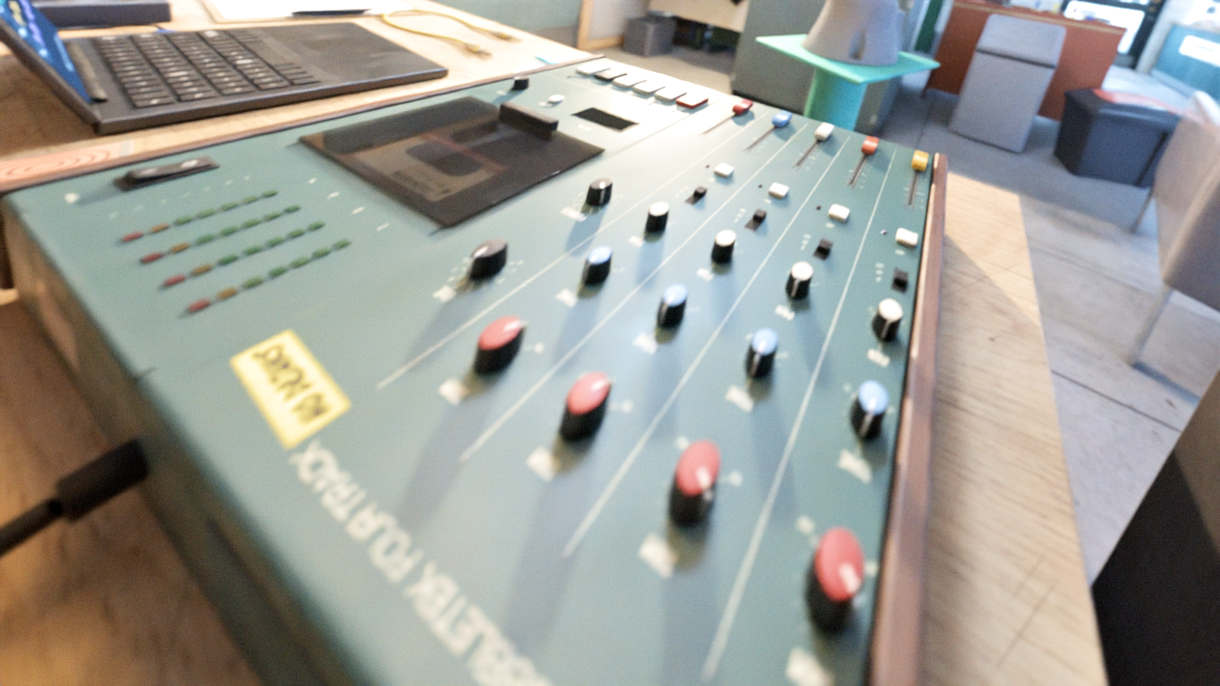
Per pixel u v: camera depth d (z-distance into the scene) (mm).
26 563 122
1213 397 184
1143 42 4622
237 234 177
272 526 99
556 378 140
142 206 184
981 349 241
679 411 136
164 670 109
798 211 250
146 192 192
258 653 100
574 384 139
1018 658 132
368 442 117
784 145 333
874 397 139
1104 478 651
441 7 835
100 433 152
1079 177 1717
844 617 94
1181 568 171
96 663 109
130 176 196
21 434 149
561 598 95
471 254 173
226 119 355
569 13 2257
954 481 176
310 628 87
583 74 423
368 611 89
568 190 238
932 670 127
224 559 105
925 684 125
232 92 371
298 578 92
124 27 512
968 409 206
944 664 129
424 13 765
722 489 118
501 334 141
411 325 150
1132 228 1357
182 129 333
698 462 115
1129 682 177
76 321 145
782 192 262
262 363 132
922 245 238
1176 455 192
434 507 106
